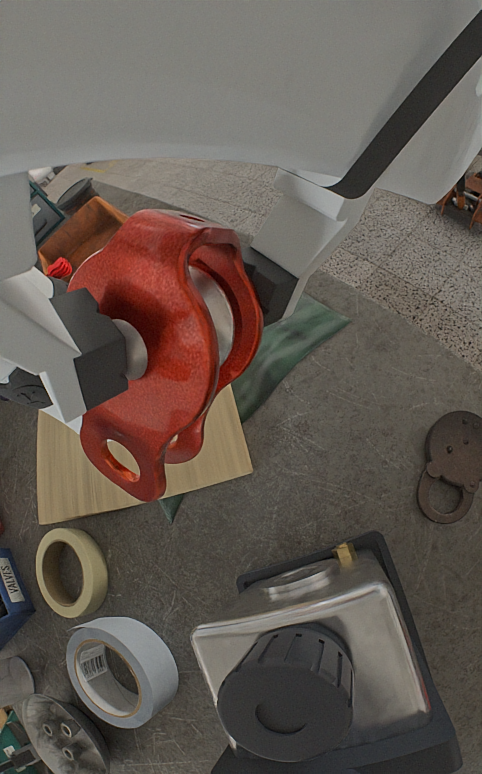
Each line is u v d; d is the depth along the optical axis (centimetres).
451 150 5.8
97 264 5.3
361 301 29.3
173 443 10.2
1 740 57.8
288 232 7.3
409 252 124.5
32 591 28.7
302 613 10.5
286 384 28.6
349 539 20.9
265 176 183.9
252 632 10.6
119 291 5.4
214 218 179.9
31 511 33.3
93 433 8.2
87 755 16.5
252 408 28.6
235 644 10.6
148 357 5.8
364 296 29.4
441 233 122.6
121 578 26.1
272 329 31.3
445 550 18.7
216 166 212.7
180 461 10.5
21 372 19.6
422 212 131.0
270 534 23.8
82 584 27.1
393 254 126.9
